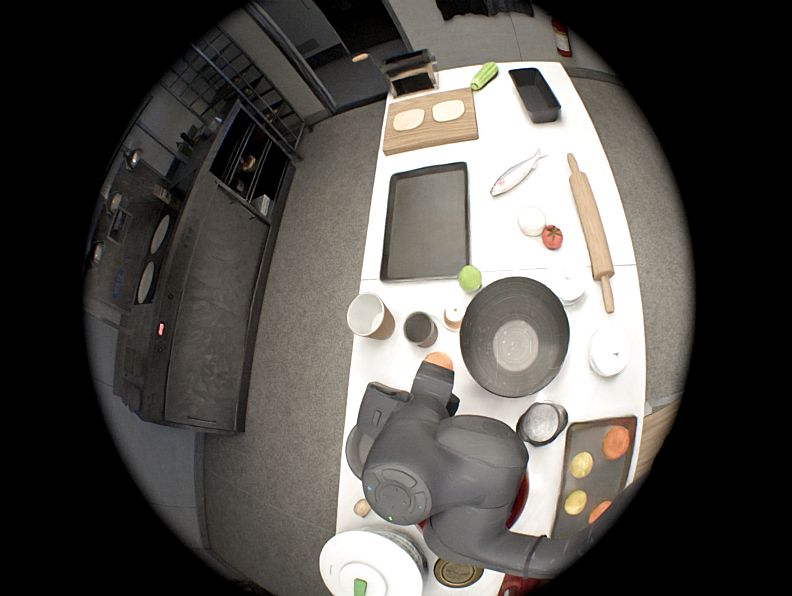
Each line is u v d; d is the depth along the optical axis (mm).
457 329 752
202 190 1700
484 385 605
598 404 560
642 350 540
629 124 1468
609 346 515
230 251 1996
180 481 1801
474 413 681
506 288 671
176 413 1456
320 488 1643
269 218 2348
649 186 1322
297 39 2851
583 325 632
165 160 1850
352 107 2656
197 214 1678
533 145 825
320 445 1735
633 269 602
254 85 2148
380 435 317
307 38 2854
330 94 2932
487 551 259
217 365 1818
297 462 1758
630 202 1376
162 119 1710
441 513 289
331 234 2205
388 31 3077
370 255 937
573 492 510
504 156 855
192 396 1595
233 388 1928
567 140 780
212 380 1765
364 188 2218
